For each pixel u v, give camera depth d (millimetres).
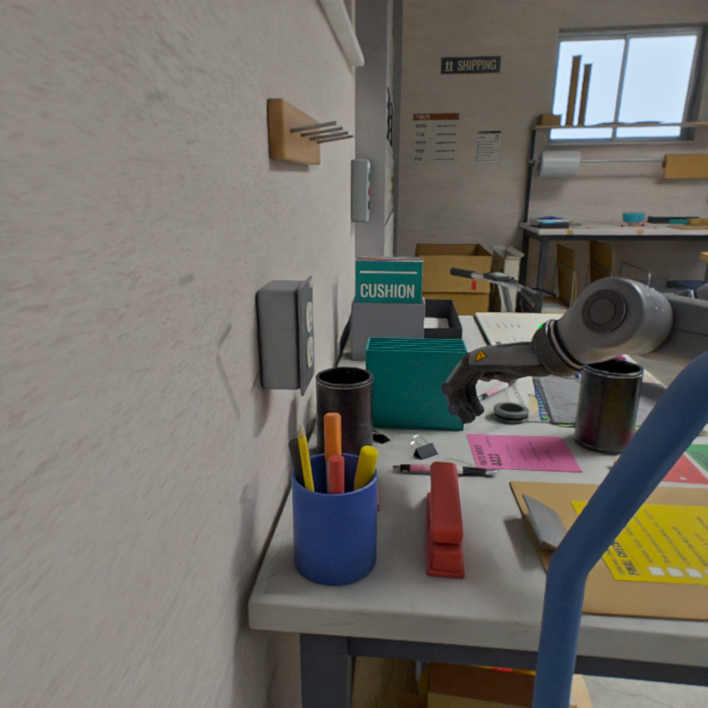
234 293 498
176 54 364
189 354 397
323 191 1008
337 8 953
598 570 569
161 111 344
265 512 636
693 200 4991
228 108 470
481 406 730
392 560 587
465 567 577
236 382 511
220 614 485
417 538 623
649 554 593
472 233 5247
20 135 221
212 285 440
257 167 563
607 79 4938
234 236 494
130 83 306
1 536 217
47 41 237
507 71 4833
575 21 4683
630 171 4969
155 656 357
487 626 512
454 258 4268
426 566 570
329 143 1068
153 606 352
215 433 457
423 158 5093
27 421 229
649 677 568
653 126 4730
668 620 511
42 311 236
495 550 603
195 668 429
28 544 232
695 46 4777
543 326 613
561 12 4674
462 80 4884
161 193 346
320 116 953
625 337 539
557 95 5009
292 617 531
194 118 396
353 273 1633
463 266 4273
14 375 221
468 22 4755
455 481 640
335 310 1230
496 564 582
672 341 572
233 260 492
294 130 625
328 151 1058
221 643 491
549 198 5095
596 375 793
